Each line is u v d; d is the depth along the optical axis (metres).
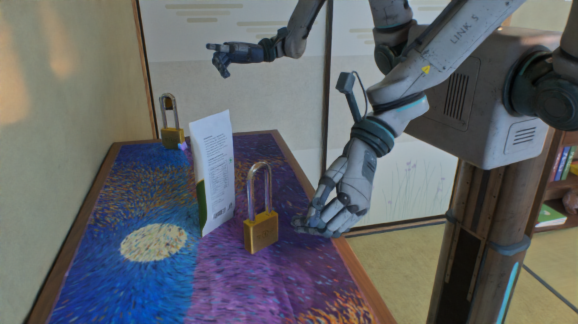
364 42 1.840
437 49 0.497
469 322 1.066
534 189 0.892
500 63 0.644
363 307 0.463
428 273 1.978
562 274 1.973
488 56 0.662
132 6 1.516
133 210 0.661
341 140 2.026
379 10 0.863
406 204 2.310
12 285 0.431
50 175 0.565
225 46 0.967
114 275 0.513
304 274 0.516
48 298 0.476
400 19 0.853
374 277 1.950
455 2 0.480
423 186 2.286
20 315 0.442
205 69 1.743
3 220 0.426
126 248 0.566
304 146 2.021
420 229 2.335
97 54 0.906
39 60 0.567
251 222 0.541
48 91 0.589
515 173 0.867
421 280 1.931
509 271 0.960
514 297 1.826
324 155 2.036
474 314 1.045
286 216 0.645
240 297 0.477
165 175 0.784
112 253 0.555
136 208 0.667
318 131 2.006
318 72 1.877
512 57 0.628
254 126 1.909
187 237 0.591
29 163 0.502
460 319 1.095
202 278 0.508
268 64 1.802
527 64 0.624
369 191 0.520
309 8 0.938
